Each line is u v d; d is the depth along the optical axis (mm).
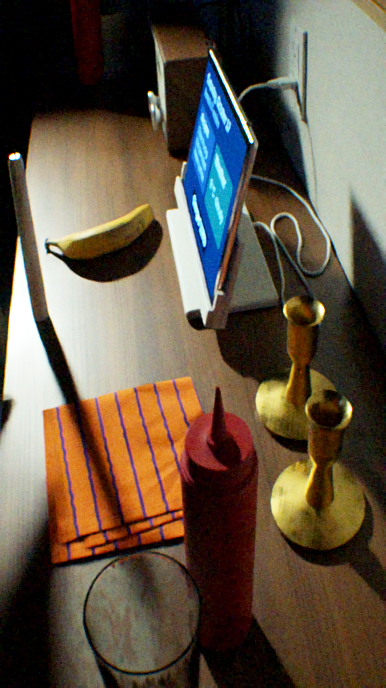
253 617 535
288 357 741
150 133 1134
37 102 1271
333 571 558
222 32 1188
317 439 543
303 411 668
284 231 908
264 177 1010
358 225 777
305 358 637
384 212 690
